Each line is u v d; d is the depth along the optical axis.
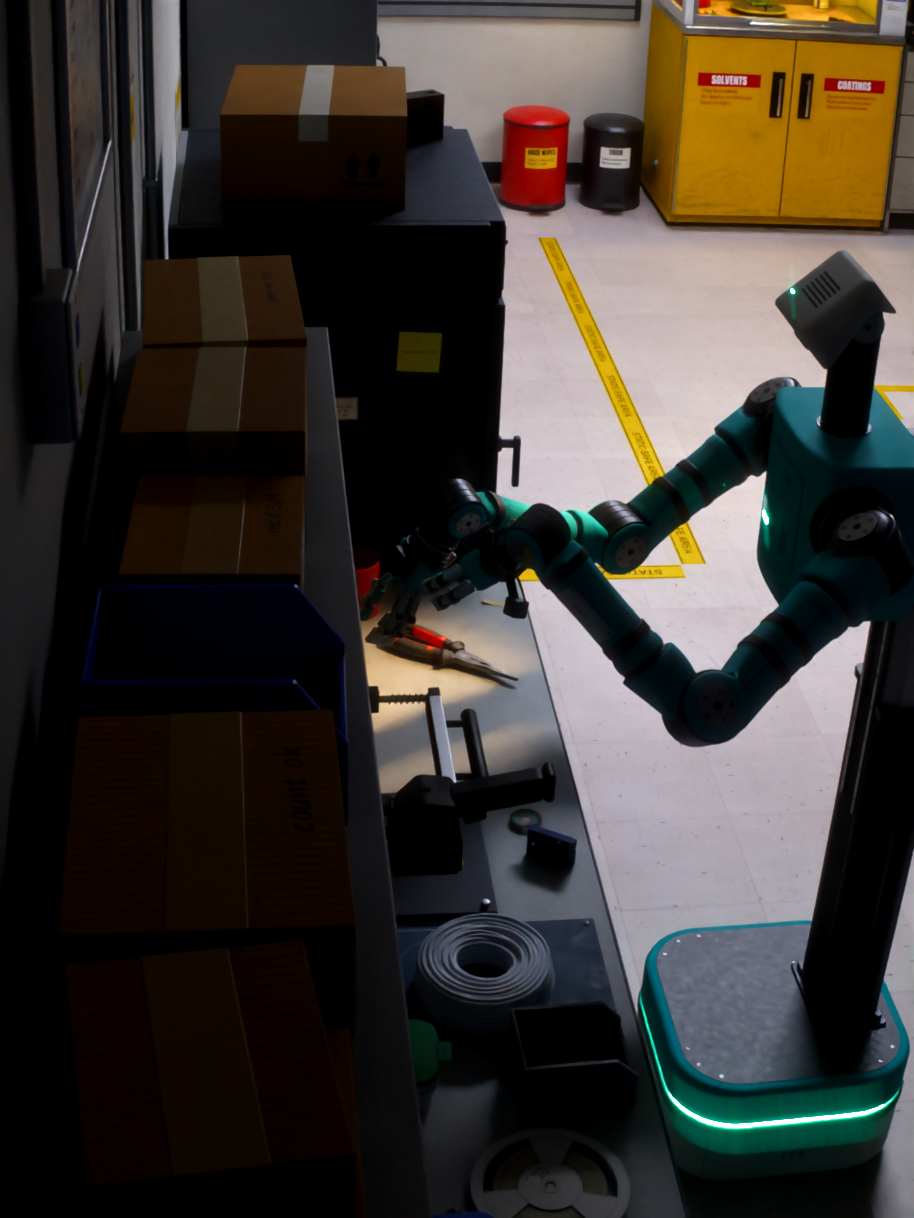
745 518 5.294
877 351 2.492
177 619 1.393
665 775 4.174
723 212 7.520
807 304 2.453
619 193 7.704
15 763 1.222
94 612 1.344
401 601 2.610
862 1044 3.048
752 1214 3.037
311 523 1.743
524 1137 2.004
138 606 1.385
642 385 6.110
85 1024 0.908
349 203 2.900
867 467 2.452
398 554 2.586
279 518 1.559
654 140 7.741
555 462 5.571
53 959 1.197
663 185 7.607
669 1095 3.061
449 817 2.073
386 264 2.870
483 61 7.743
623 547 2.728
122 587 1.377
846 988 3.041
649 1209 1.927
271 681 1.271
